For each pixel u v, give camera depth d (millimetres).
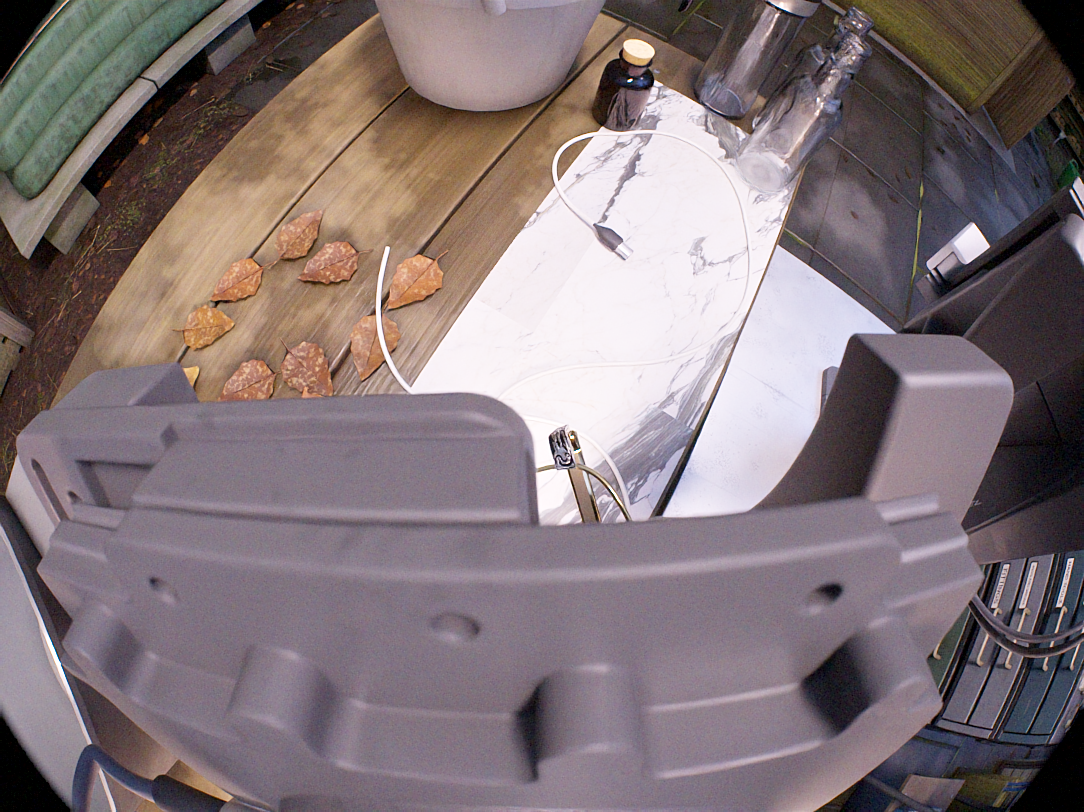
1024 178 1949
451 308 418
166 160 1277
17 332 988
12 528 169
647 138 484
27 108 641
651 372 425
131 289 387
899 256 1509
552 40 374
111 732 165
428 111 464
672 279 447
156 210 1234
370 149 446
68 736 225
